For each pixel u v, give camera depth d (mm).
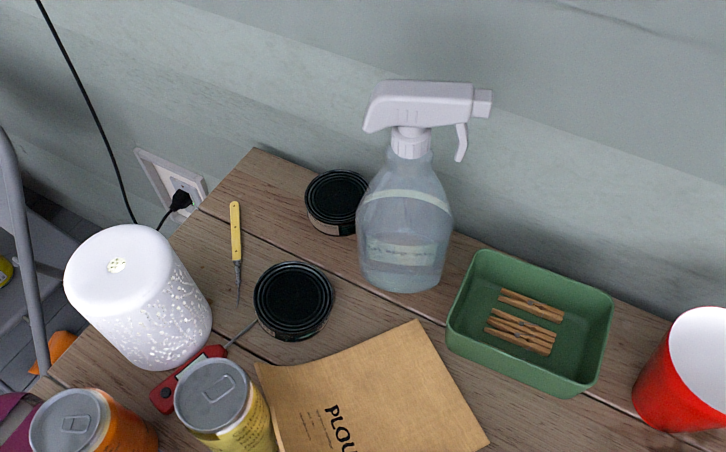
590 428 497
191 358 526
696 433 492
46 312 1413
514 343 542
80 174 1276
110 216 1409
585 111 439
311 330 529
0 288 941
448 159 569
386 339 546
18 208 757
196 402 366
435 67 483
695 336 472
